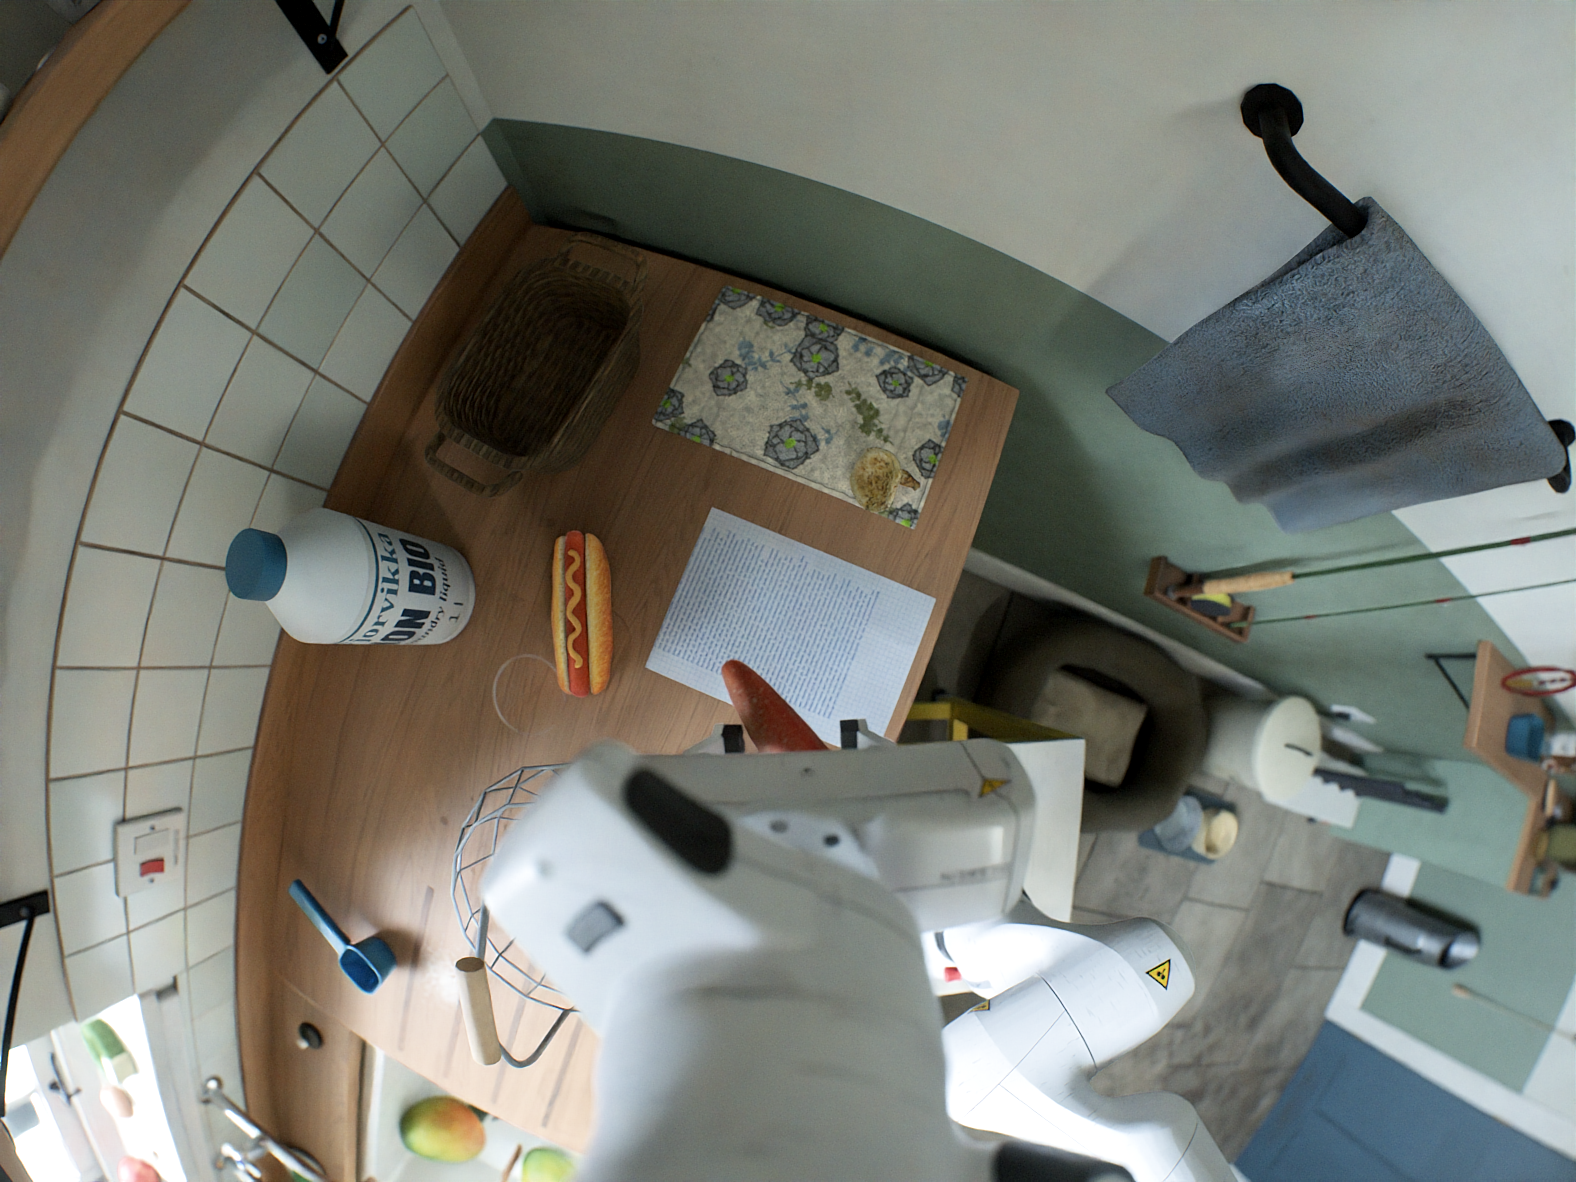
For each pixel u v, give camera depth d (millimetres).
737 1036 83
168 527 262
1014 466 823
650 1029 88
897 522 544
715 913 105
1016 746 711
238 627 363
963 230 418
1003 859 172
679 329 555
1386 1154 657
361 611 334
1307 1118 1095
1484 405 189
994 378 570
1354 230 178
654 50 314
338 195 300
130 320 177
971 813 173
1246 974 1378
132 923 222
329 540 309
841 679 524
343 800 473
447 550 477
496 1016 456
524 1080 446
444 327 509
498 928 471
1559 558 270
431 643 475
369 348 424
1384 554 502
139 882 236
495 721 499
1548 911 626
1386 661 760
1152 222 317
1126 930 374
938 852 170
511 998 461
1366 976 1278
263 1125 343
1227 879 1417
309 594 293
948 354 615
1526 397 165
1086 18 196
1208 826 1365
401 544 391
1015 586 1434
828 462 543
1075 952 379
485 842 483
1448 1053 715
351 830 470
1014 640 1352
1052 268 415
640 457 537
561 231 563
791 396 548
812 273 562
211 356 255
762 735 274
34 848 131
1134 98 232
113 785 222
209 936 328
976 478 554
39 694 153
